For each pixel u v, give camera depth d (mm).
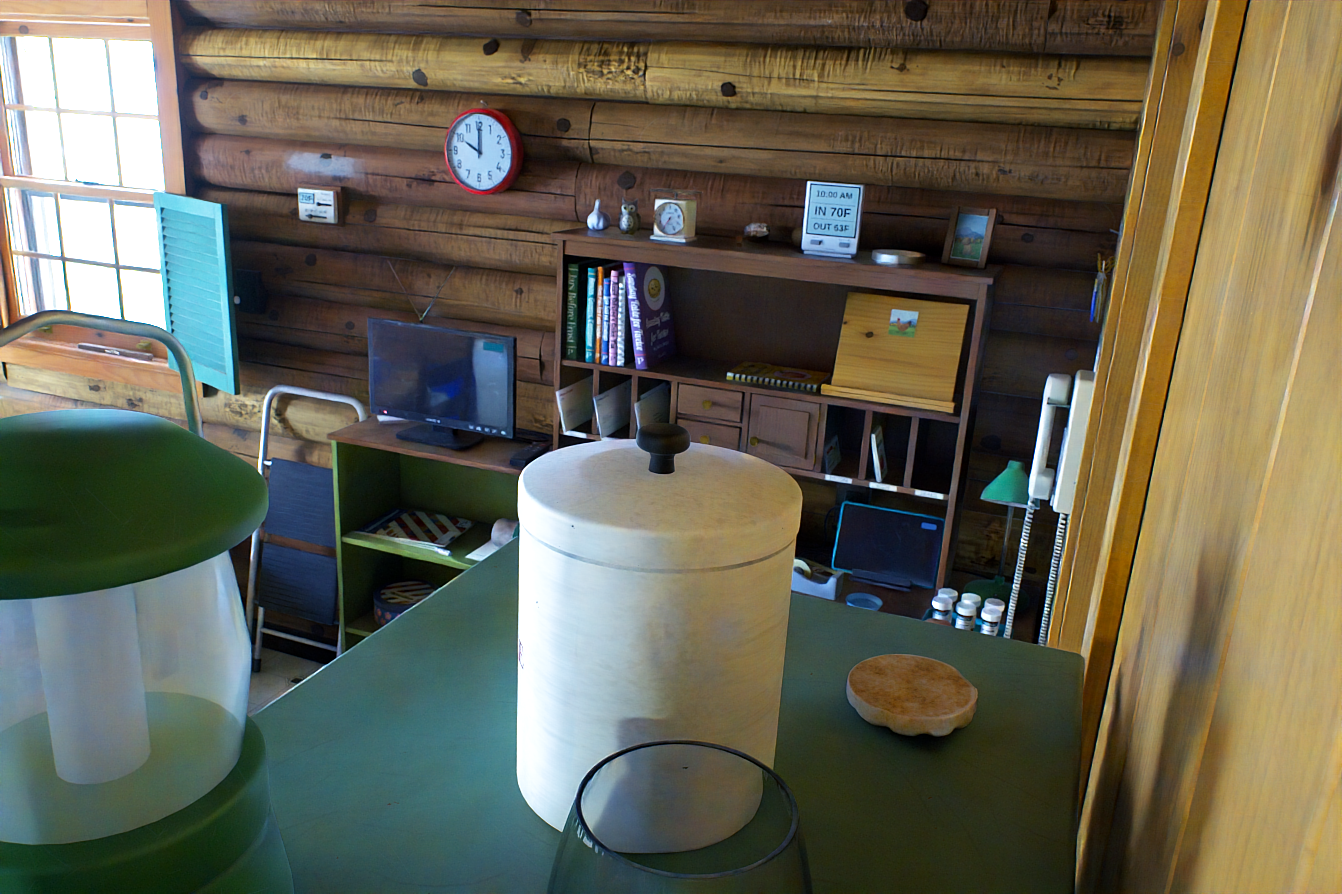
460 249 2943
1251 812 264
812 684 612
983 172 2398
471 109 2771
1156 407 653
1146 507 661
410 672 600
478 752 530
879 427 2472
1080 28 2252
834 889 449
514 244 2874
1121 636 677
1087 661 712
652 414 2676
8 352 3676
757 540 431
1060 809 512
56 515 284
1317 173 320
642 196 2702
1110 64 2264
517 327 2972
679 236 2505
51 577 276
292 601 3327
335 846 458
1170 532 521
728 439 2545
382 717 555
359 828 470
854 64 2443
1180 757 381
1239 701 300
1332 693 215
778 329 2652
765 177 2602
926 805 509
